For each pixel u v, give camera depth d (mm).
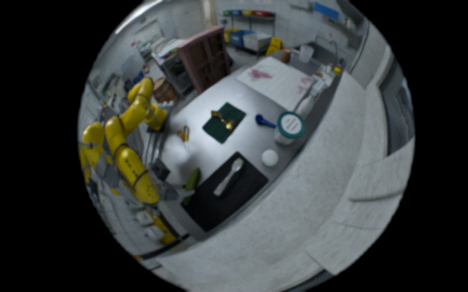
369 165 119
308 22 972
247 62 2122
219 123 548
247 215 175
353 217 82
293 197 183
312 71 722
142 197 168
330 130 231
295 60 775
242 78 677
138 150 1297
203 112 590
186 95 1831
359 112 252
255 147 510
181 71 1839
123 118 205
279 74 690
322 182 188
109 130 130
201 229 362
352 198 117
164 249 168
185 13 1585
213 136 524
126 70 1675
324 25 799
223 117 540
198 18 2145
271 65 732
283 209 175
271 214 173
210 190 439
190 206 406
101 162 63
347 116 245
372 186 77
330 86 662
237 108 576
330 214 155
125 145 189
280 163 479
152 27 2497
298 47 948
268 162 423
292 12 958
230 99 615
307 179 194
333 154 208
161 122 532
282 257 120
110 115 721
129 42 899
